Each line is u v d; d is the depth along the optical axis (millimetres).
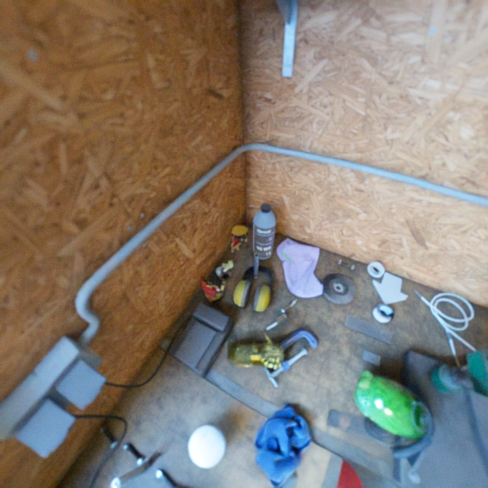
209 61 410
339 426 455
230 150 631
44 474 361
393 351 564
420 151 446
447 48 310
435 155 433
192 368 545
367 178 568
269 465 392
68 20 191
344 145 539
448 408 423
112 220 351
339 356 575
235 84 526
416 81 362
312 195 708
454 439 386
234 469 417
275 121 590
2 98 172
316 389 523
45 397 267
